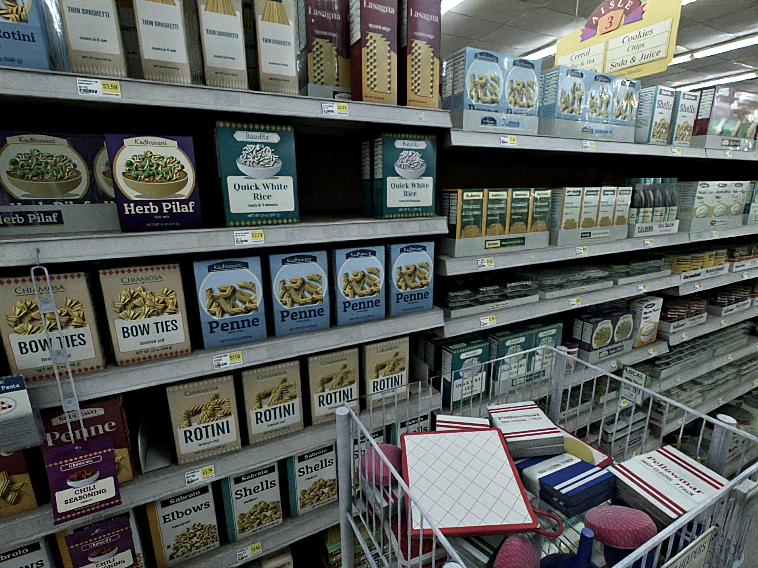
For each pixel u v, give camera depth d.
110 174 0.698
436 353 1.167
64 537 0.735
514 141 0.996
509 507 0.525
